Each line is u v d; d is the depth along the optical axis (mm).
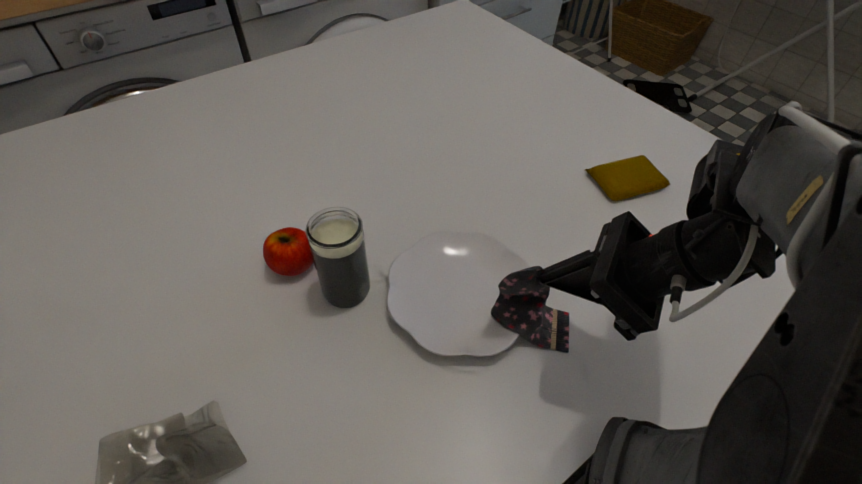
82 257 650
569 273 476
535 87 970
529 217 720
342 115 889
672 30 2559
